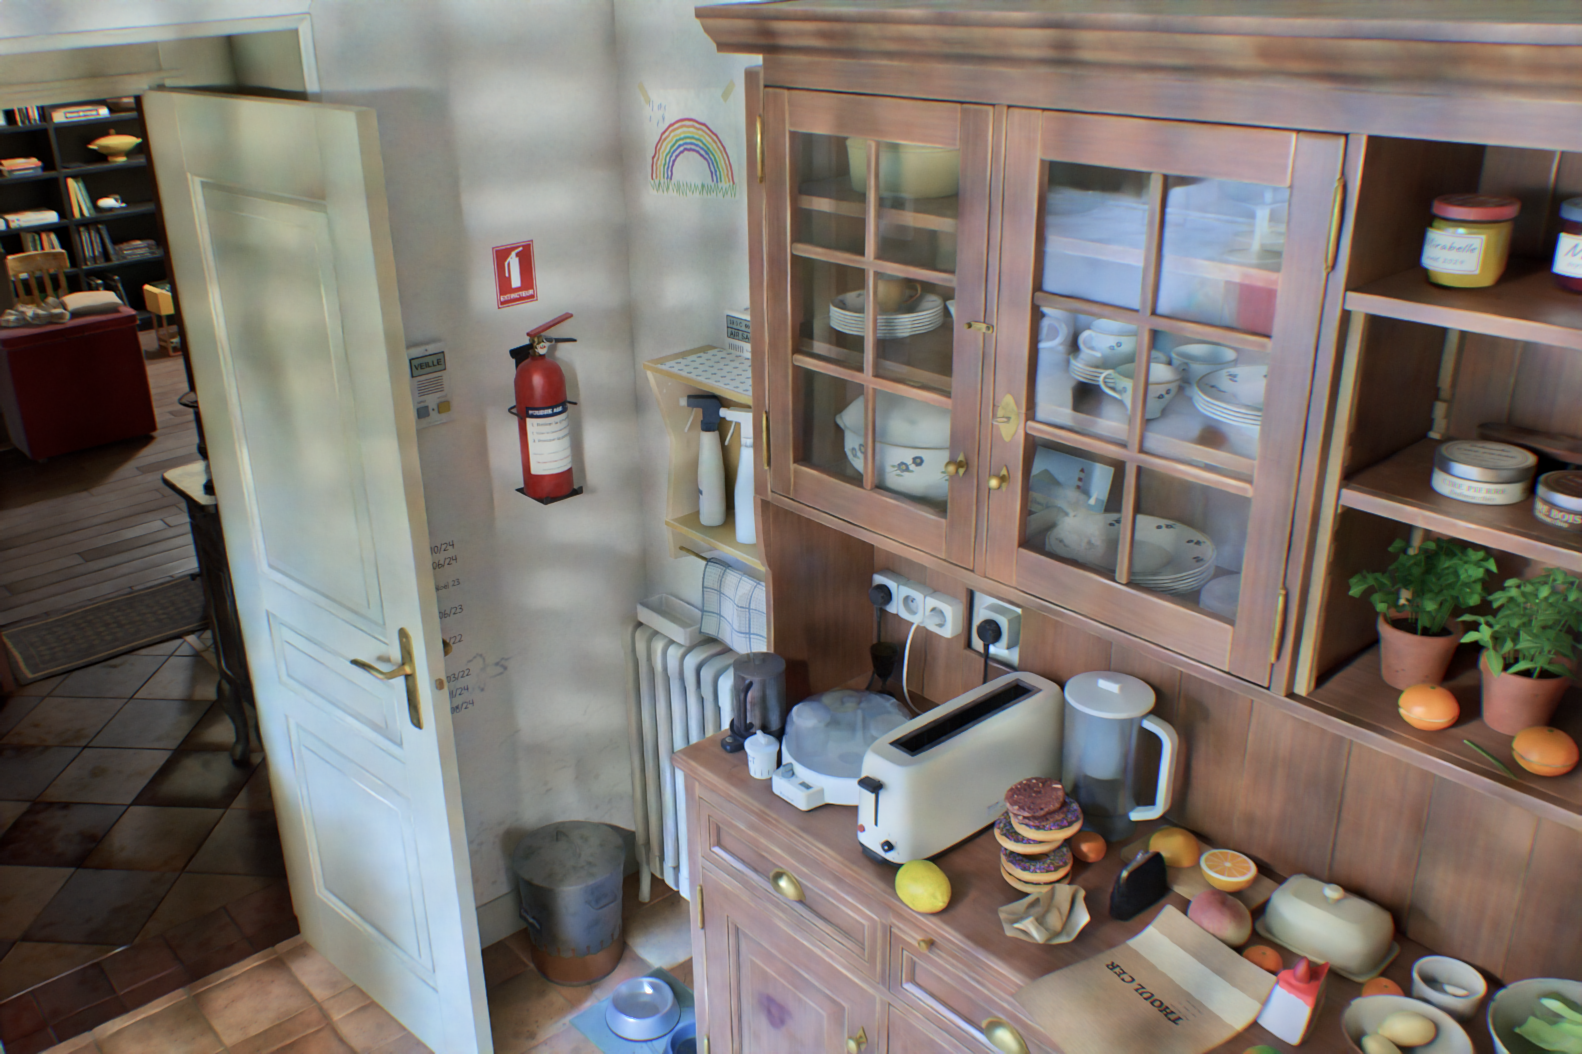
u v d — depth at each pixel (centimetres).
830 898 232.5
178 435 722.4
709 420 293.8
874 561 270.9
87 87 266.4
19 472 682.0
